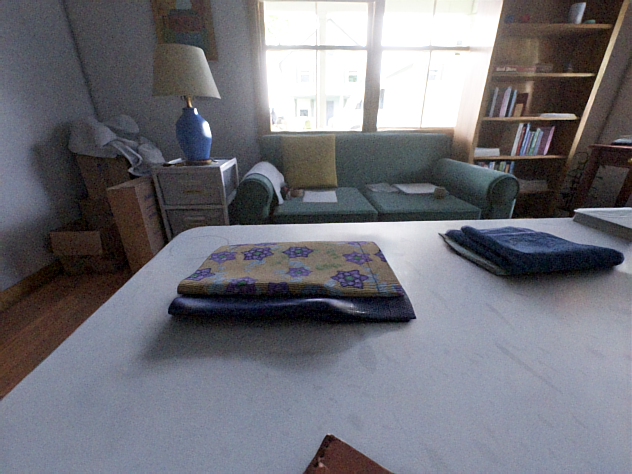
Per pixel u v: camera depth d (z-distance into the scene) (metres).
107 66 2.019
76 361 0.207
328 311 0.247
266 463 0.145
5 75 1.483
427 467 0.143
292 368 0.200
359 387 0.186
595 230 0.447
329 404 0.175
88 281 1.694
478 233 0.352
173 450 0.151
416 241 0.410
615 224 0.423
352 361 0.206
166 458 0.147
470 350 0.215
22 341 1.231
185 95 1.466
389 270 0.299
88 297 1.538
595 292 0.287
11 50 1.518
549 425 0.162
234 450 0.151
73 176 1.911
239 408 0.173
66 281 1.695
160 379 0.192
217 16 1.934
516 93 1.970
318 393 0.182
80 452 0.150
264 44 2.041
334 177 2.047
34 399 0.179
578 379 0.191
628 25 2.088
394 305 0.255
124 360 0.208
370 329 0.237
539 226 0.466
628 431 0.159
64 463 0.145
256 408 0.173
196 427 0.162
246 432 0.159
